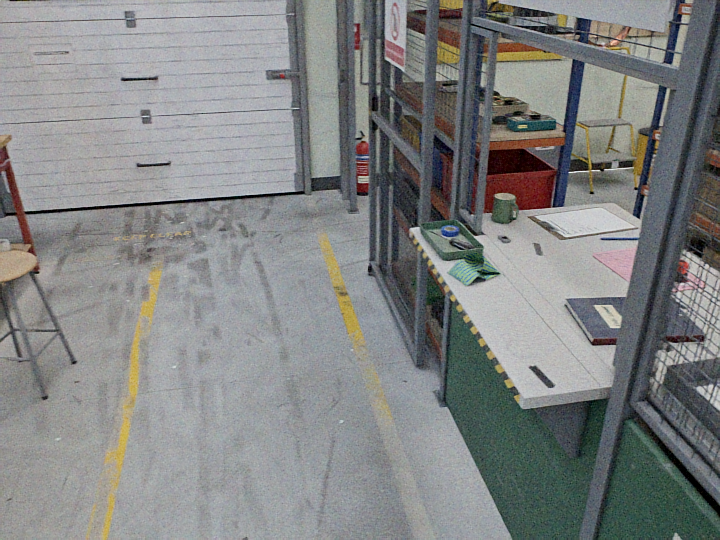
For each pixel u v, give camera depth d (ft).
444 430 8.822
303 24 15.685
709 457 3.995
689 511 4.023
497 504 7.540
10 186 12.408
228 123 16.247
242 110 16.165
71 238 14.973
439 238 7.320
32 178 15.963
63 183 16.160
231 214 16.230
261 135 16.538
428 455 8.388
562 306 5.924
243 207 16.668
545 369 5.038
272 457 8.389
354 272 13.208
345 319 11.516
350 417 9.092
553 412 5.118
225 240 14.762
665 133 4.117
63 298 12.354
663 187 3.912
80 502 7.738
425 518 7.454
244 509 7.610
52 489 7.932
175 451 8.512
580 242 7.213
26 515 7.568
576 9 4.737
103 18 14.646
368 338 10.945
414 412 9.174
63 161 15.916
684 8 11.476
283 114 16.403
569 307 5.857
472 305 5.961
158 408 9.323
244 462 8.313
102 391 9.703
